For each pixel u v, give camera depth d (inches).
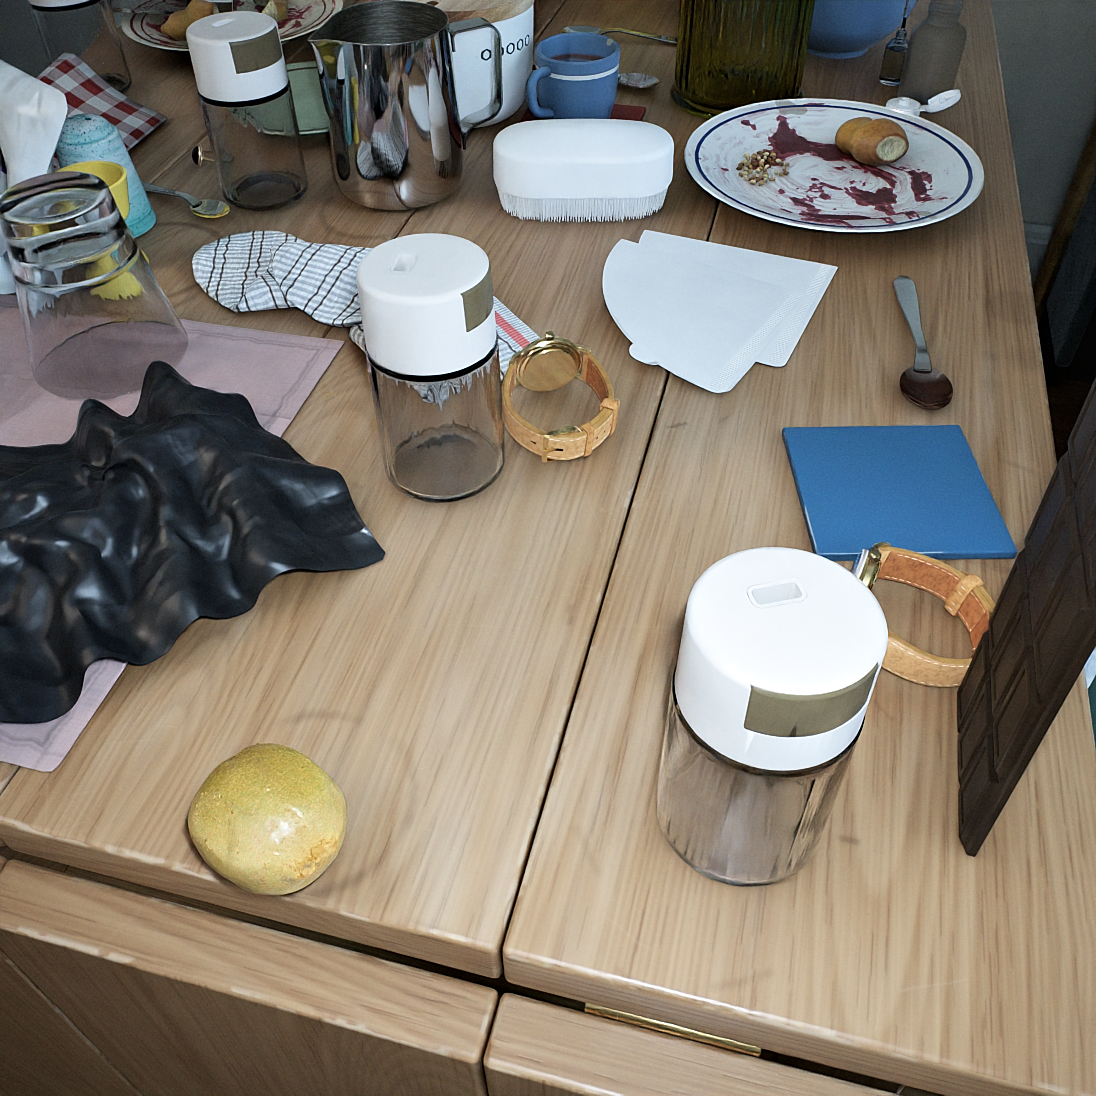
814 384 21.53
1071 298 66.17
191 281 24.90
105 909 14.81
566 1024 13.57
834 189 26.90
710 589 11.61
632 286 23.74
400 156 25.84
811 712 10.79
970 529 18.15
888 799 14.64
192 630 17.11
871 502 18.69
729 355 22.06
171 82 33.76
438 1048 13.40
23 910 14.81
